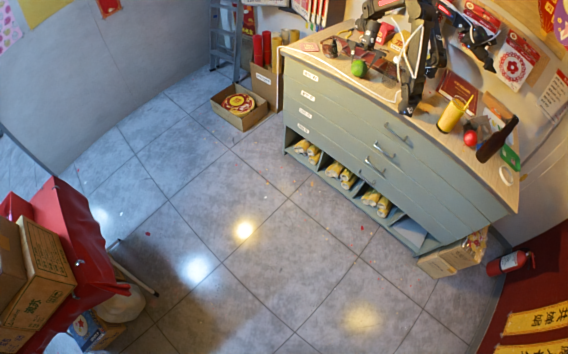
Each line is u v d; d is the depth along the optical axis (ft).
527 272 2.486
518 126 2.422
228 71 7.388
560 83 1.210
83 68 4.333
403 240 4.055
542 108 1.782
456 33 2.368
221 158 5.476
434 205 2.800
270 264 4.189
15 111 3.158
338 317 3.603
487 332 2.593
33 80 3.247
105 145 5.866
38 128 4.035
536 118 1.989
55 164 5.054
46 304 1.366
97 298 1.951
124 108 6.220
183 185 5.110
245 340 3.432
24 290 1.070
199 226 4.600
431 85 2.691
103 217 4.670
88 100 5.020
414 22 1.592
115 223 4.600
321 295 3.845
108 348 3.076
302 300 3.813
